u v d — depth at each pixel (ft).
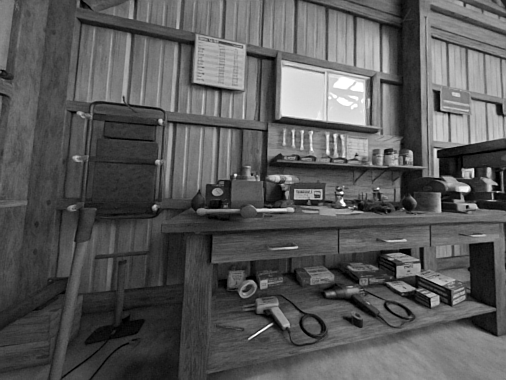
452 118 5.257
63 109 2.923
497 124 5.735
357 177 4.155
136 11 3.424
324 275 3.253
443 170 4.437
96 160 2.798
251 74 3.850
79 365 2.065
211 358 1.773
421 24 4.332
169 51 3.476
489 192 2.710
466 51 5.587
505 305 2.672
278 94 3.663
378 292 2.967
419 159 4.183
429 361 2.209
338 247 1.987
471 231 2.487
